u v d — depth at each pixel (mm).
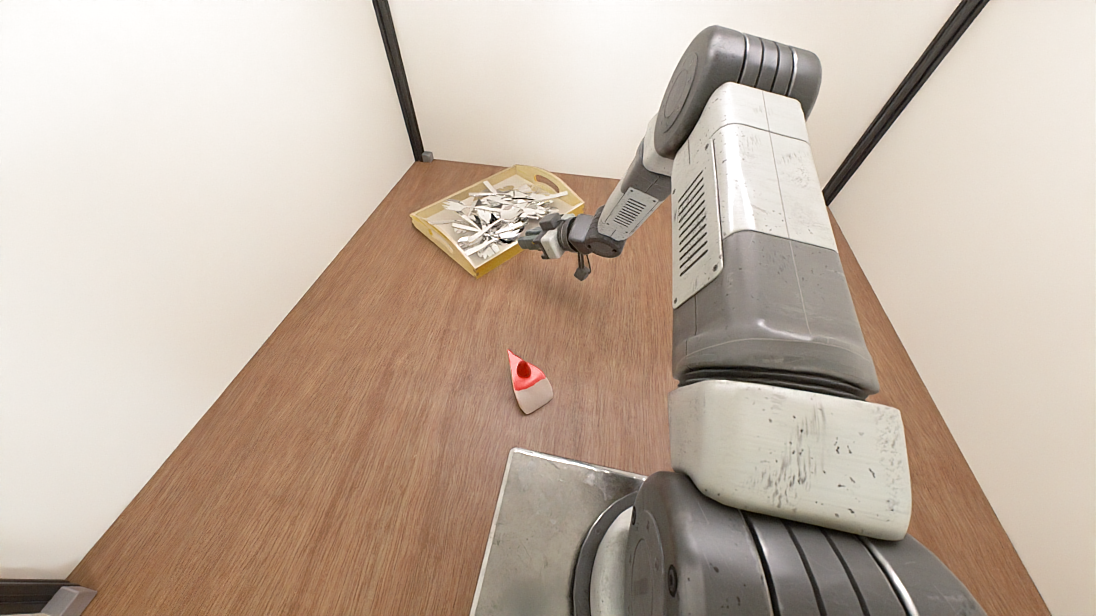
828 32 786
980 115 666
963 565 505
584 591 262
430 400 666
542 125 1070
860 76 832
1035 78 591
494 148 1160
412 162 1213
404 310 805
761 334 172
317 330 770
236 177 637
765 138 239
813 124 923
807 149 242
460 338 755
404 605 479
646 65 901
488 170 1188
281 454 605
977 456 580
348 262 906
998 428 559
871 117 886
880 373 698
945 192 706
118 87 469
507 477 342
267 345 746
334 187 875
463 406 658
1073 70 545
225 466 593
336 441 618
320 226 851
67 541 496
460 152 1197
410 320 786
